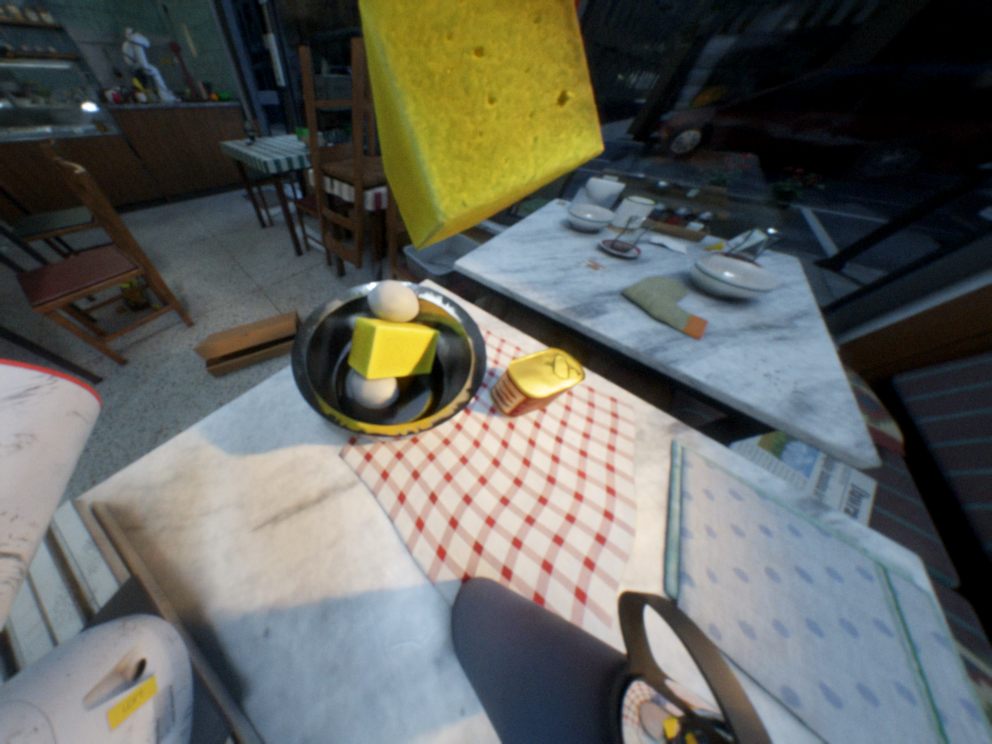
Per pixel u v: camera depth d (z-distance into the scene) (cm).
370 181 105.2
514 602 15.6
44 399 14.3
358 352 30.2
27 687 12.7
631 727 7.4
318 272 190.9
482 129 7.0
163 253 210.2
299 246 203.6
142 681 14.9
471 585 20.9
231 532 25.2
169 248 216.6
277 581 22.7
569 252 68.9
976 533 44.6
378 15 6.5
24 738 10.8
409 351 31.5
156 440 100.0
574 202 90.5
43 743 11.0
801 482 52.6
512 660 12.1
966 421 53.5
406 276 110.7
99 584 19.9
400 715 17.9
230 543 24.6
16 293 168.6
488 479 28.7
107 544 22.3
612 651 9.7
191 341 138.6
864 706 17.8
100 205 97.0
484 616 16.2
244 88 282.0
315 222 260.7
